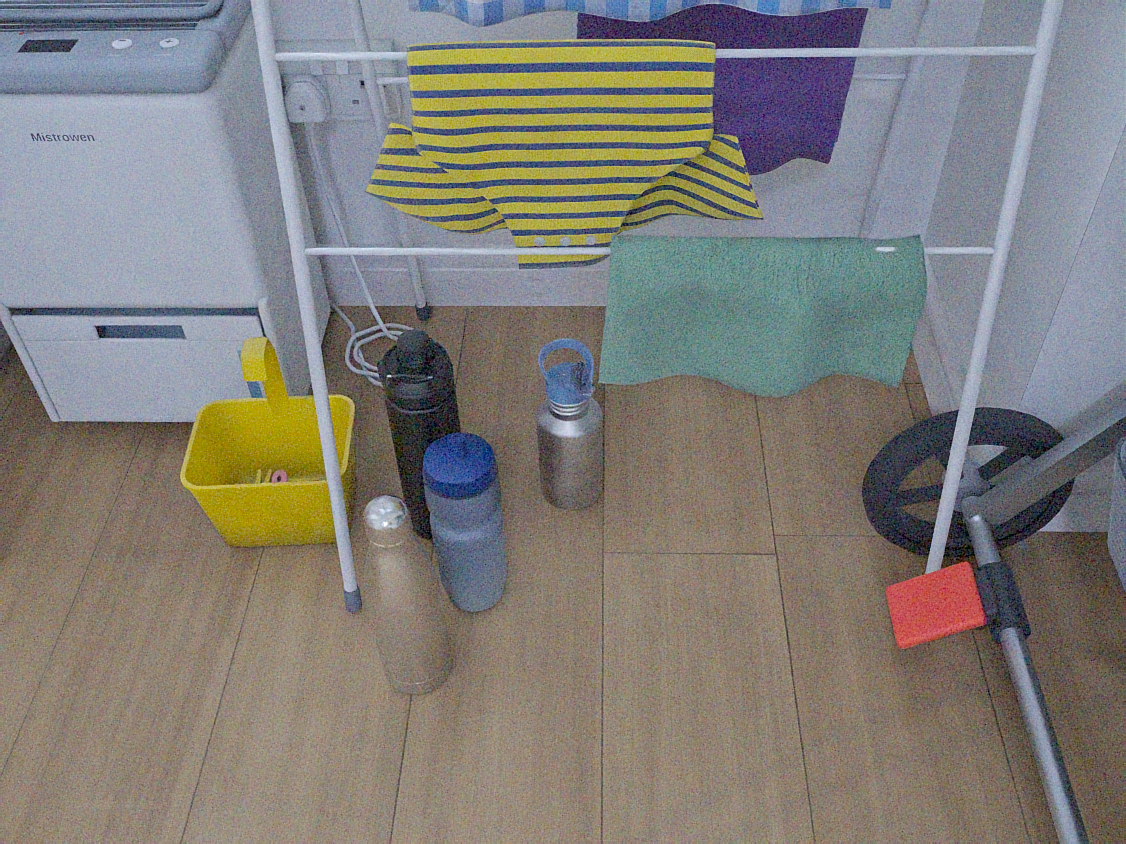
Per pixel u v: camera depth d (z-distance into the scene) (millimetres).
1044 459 1047
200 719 1095
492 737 1073
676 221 1449
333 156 1396
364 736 1077
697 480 1302
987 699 1089
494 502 1066
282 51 1262
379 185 980
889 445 1114
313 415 1258
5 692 1122
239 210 1125
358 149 1388
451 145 894
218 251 1156
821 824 1004
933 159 1372
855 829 1000
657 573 1208
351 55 868
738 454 1330
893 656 1126
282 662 1139
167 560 1237
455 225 990
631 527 1254
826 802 1018
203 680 1127
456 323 1516
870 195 1301
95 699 1114
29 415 1408
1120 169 923
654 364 1011
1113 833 991
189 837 1010
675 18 1068
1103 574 1192
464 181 914
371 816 1020
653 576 1205
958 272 1314
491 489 1050
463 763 1055
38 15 1062
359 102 1304
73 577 1224
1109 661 1116
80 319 1229
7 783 1052
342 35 1281
